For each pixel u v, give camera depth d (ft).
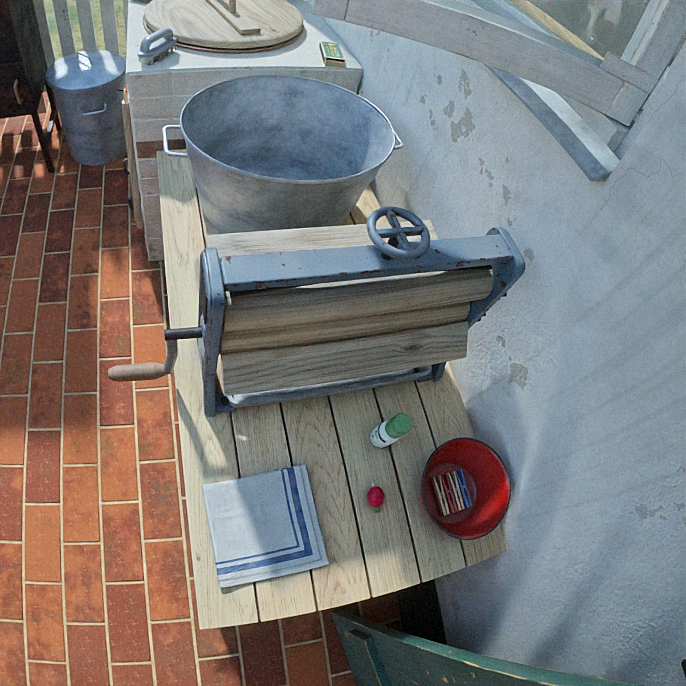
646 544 0.957
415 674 1.616
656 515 0.953
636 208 1.196
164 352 4.673
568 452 1.529
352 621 2.511
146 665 2.757
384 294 1.841
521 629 1.531
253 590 1.798
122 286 5.195
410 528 1.949
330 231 2.353
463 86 2.228
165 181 3.559
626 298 1.266
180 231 3.228
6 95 5.233
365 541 1.922
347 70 3.440
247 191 2.629
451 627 2.191
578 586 1.249
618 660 0.851
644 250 1.170
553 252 1.694
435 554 1.832
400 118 3.018
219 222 3.129
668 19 0.905
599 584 1.130
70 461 3.925
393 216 1.636
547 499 1.612
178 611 3.076
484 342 2.252
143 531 3.536
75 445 4.026
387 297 1.844
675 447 0.944
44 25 5.845
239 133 3.483
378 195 3.523
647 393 1.124
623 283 1.283
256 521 2.009
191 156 2.801
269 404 2.427
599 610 1.072
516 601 1.646
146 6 4.249
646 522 0.992
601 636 0.999
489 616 1.834
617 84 1.207
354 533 1.954
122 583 3.234
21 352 4.644
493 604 1.832
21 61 4.881
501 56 1.409
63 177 6.389
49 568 3.275
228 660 2.787
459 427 2.275
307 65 3.424
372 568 1.828
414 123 2.839
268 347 2.057
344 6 1.560
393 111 3.102
